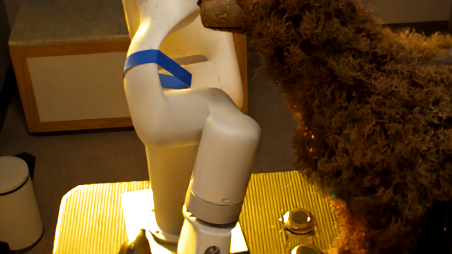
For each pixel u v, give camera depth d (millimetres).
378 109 927
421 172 956
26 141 2933
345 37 864
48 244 2480
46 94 2809
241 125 921
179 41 1144
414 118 930
